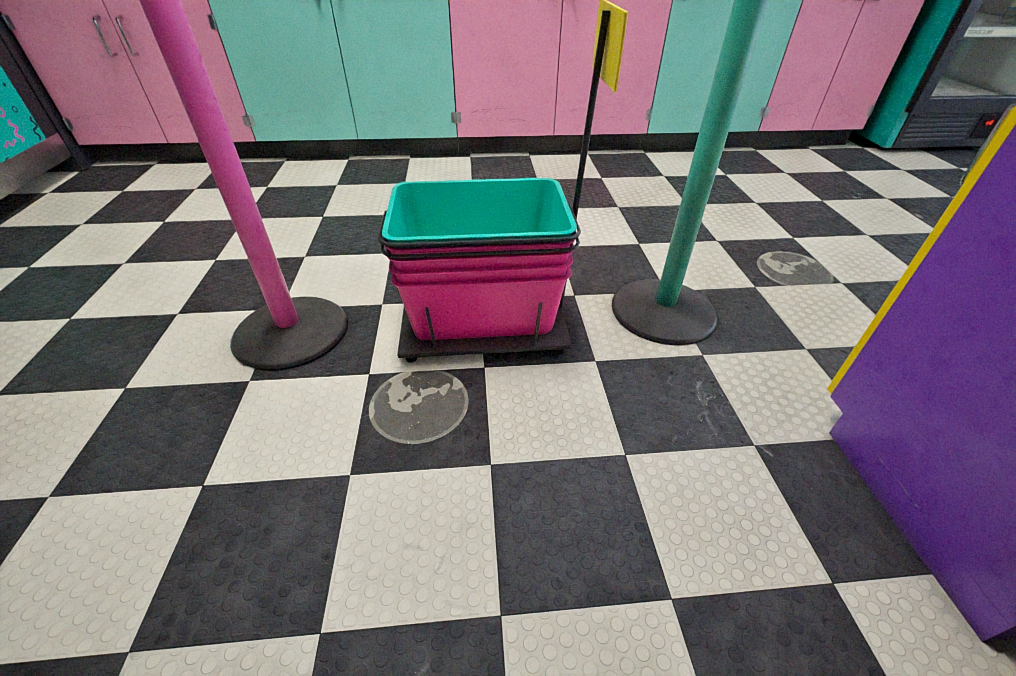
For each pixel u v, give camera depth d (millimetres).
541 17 1988
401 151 2365
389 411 1135
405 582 842
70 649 760
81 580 839
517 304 1188
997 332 733
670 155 2412
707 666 752
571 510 949
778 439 1086
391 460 1032
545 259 1099
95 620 791
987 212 738
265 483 987
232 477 996
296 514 936
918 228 1855
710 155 1097
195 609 806
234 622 791
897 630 793
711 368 1257
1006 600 741
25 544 886
